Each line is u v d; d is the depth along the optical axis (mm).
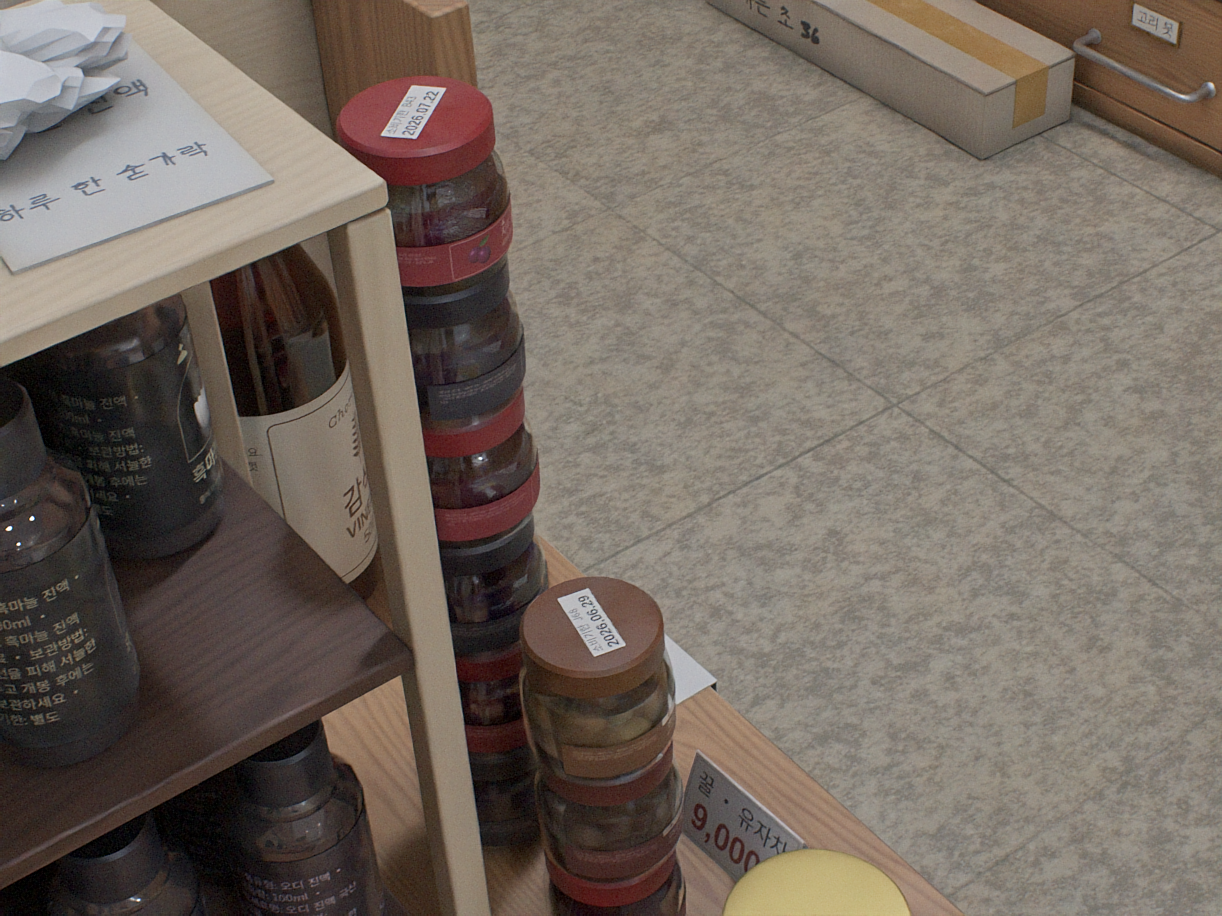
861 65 2366
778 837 760
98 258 507
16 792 588
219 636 633
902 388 1953
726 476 1867
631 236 2180
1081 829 1531
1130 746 1591
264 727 604
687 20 2547
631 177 2271
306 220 520
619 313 2073
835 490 1844
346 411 851
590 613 673
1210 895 1478
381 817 816
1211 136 2186
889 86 2339
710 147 2311
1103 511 1803
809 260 2128
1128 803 1548
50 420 636
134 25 603
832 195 2221
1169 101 2215
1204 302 2034
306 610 640
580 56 2490
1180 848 1512
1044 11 2314
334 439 848
